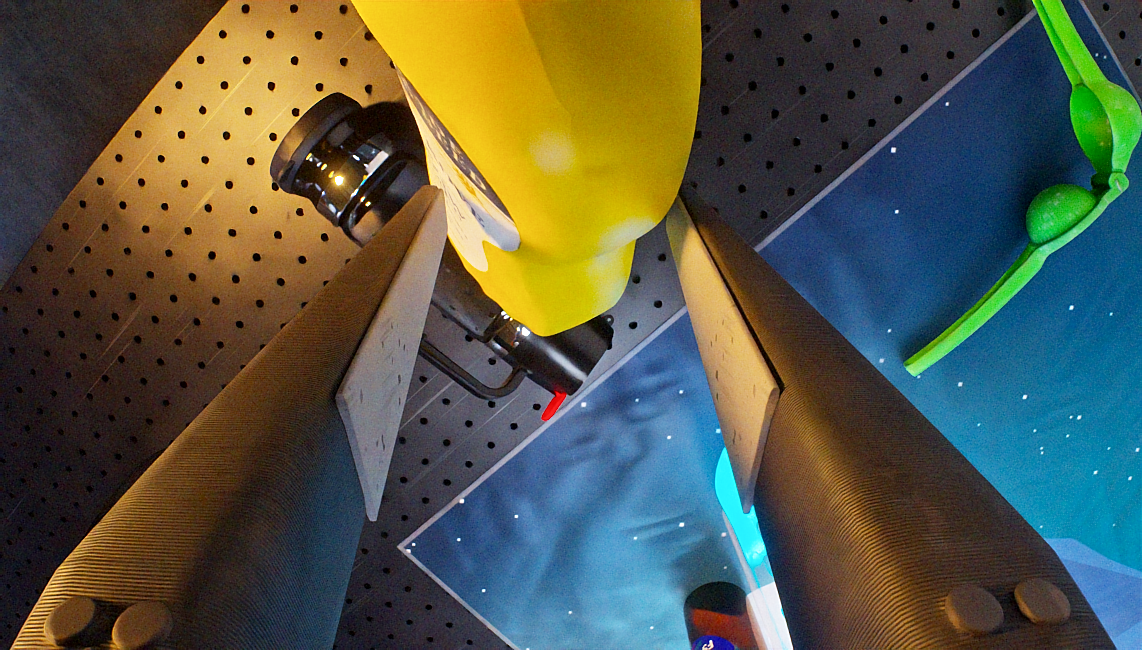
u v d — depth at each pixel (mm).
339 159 392
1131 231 472
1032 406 511
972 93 447
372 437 85
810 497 67
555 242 120
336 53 441
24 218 1292
